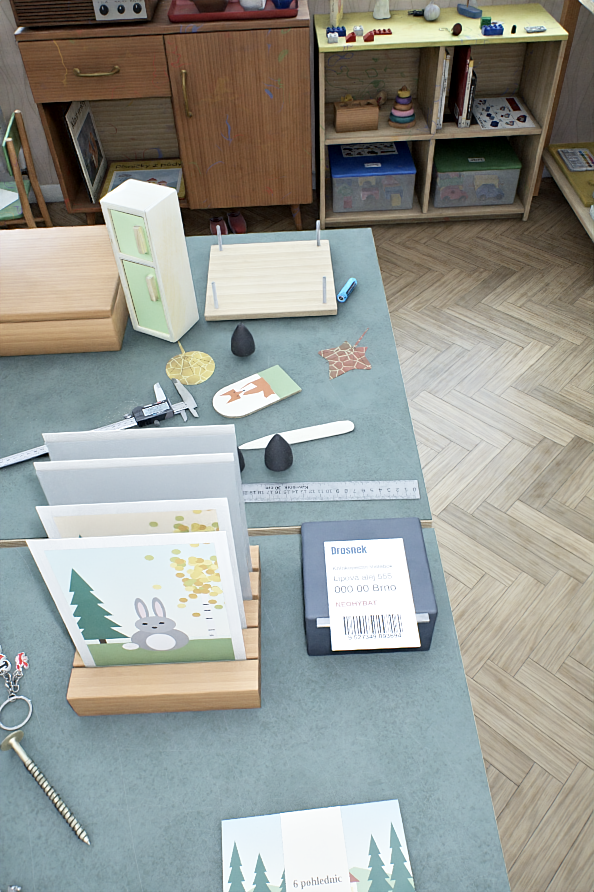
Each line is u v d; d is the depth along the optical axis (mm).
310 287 1092
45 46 2156
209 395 950
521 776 1315
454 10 2451
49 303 984
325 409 922
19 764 622
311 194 2529
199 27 2130
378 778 603
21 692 668
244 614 650
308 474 845
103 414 932
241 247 1181
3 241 1107
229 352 1012
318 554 675
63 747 631
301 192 2523
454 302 2360
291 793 597
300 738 629
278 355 1003
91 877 559
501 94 2685
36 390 970
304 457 865
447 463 1862
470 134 2463
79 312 972
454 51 2481
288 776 607
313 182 2934
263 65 2214
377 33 2294
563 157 2598
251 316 1056
